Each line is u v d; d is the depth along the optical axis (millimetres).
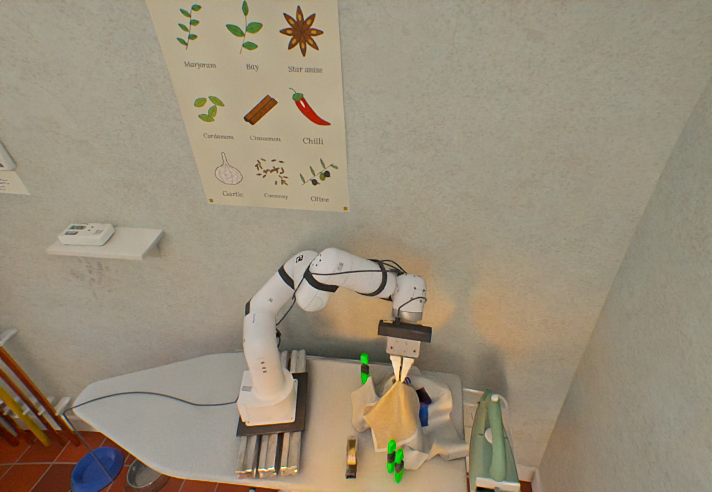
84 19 1059
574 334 1450
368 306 1503
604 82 985
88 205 1393
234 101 1119
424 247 1318
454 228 1263
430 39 975
